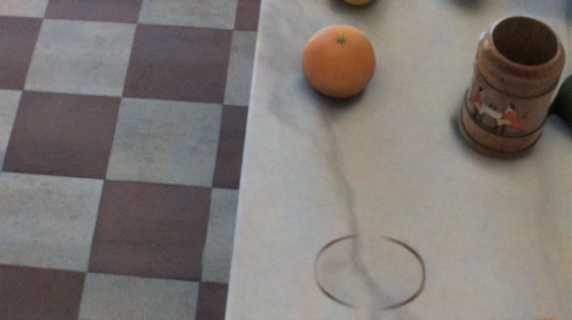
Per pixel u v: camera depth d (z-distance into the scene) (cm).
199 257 189.4
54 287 184.4
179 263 188.5
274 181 106.7
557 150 110.5
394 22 120.3
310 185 106.6
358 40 109.2
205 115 208.4
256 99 112.8
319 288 99.7
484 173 108.4
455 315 98.6
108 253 189.0
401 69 116.2
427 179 107.6
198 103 210.1
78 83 211.9
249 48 219.2
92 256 188.5
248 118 111.5
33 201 194.8
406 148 109.8
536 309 99.2
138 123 206.5
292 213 104.5
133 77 213.4
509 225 104.8
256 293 99.1
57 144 202.7
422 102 113.6
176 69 215.0
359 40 109.3
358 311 98.4
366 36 118.8
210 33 221.2
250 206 104.8
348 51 108.2
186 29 221.6
